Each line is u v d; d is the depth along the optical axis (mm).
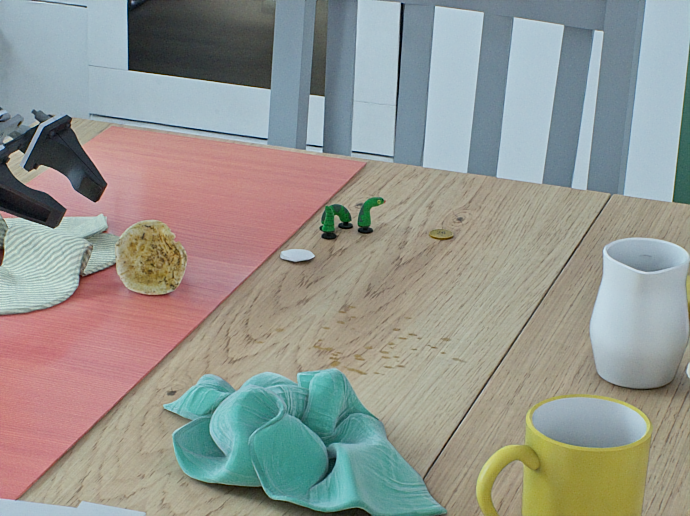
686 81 2134
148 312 1656
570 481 1264
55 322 1632
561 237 1849
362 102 3578
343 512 1367
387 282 1738
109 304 1669
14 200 1680
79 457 1427
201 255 1774
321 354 1599
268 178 1961
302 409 1439
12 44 3786
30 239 1719
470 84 3511
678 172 2162
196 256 1771
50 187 1918
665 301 1528
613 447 1255
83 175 1743
